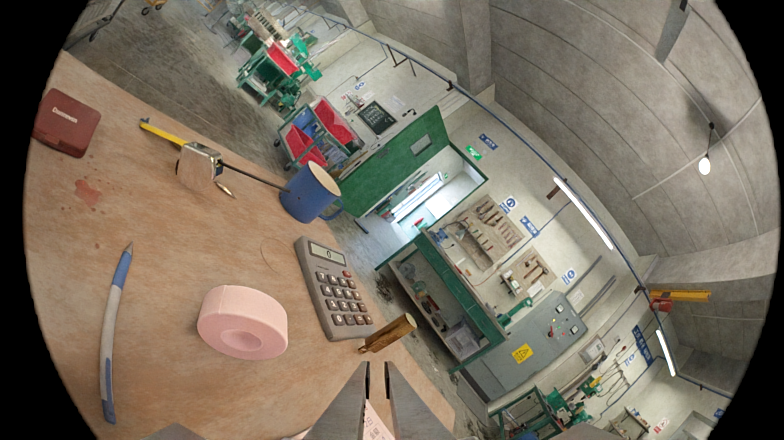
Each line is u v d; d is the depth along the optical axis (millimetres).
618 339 1779
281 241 308
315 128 4586
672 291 1269
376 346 265
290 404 136
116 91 93
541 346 2271
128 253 82
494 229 3124
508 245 3003
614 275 2324
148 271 99
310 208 387
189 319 114
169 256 127
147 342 68
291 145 2531
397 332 261
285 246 309
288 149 2466
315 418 142
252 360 141
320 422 58
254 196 315
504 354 2396
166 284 111
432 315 2746
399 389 96
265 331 121
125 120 112
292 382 158
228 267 189
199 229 178
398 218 7618
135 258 92
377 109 4300
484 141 3506
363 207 3676
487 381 2369
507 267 2946
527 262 2850
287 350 183
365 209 3749
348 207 3454
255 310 118
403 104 4159
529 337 2356
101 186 72
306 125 4241
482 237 3151
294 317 227
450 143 3672
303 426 126
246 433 83
